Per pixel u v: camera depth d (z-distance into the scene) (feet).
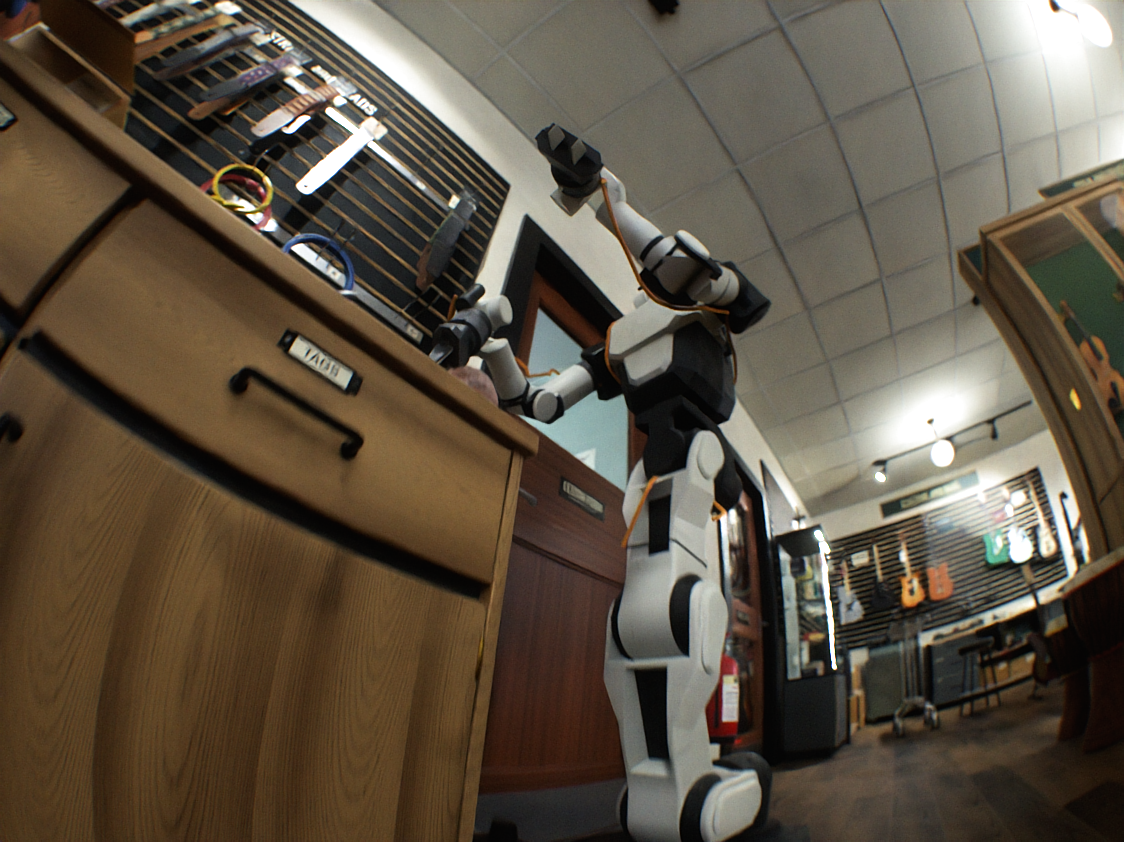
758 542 10.164
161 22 1.729
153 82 1.795
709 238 8.082
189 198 0.944
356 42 4.020
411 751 1.058
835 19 3.924
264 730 0.780
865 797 3.208
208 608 0.802
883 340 9.294
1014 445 11.694
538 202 6.218
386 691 1.088
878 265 7.650
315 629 1.006
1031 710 3.449
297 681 0.908
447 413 1.638
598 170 2.128
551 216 6.388
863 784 3.816
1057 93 2.383
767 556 9.873
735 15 4.430
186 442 0.917
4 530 0.405
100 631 0.555
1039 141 3.571
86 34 0.489
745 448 10.970
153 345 0.850
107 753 0.428
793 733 7.574
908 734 6.664
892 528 14.824
